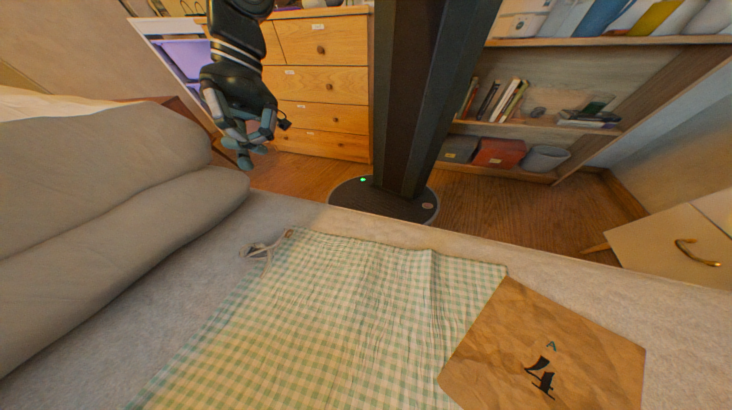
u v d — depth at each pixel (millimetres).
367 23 740
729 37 572
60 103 186
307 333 200
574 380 169
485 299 221
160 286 244
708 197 506
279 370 178
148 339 201
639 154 1086
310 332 200
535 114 1008
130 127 194
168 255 280
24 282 166
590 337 192
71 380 178
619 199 1080
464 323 203
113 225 206
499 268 249
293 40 865
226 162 1551
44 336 190
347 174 1371
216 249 285
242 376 176
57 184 166
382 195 824
